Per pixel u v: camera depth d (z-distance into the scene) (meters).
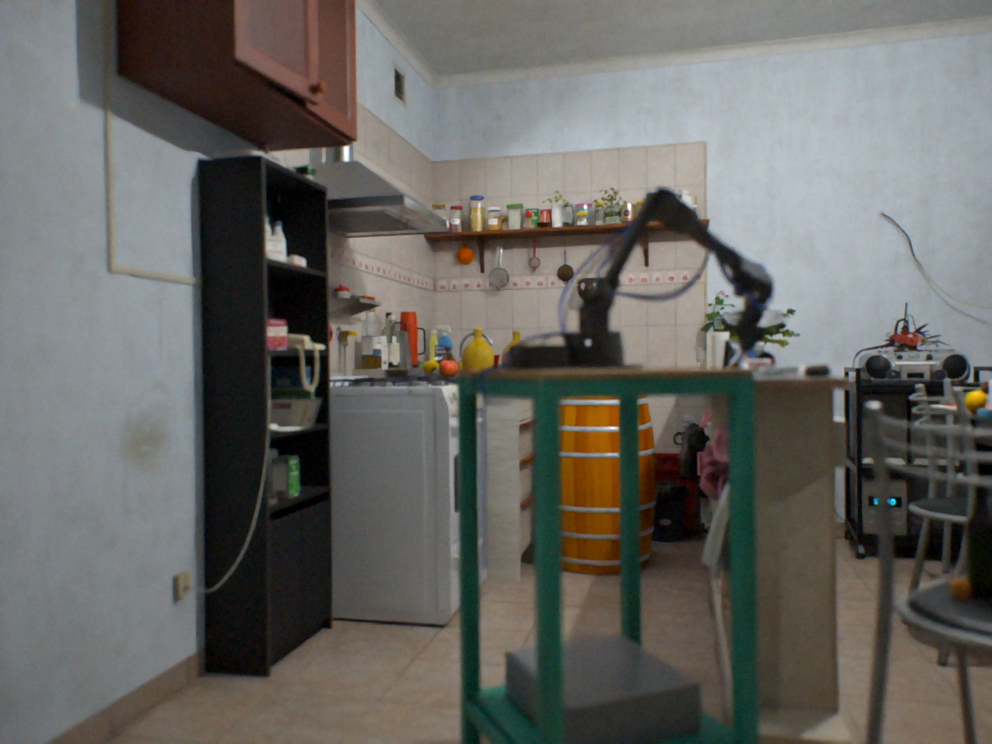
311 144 2.675
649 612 2.892
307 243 2.750
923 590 1.593
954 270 3.985
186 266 2.307
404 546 2.768
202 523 2.373
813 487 1.865
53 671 1.820
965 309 3.976
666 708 1.607
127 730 2.014
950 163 3.985
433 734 1.962
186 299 2.305
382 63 3.848
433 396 2.740
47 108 1.815
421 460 2.750
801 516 1.871
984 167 3.951
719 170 4.240
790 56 4.153
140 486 2.105
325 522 2.711
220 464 2.362
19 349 1.730
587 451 3.361
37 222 1.782
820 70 4.120
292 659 2.471
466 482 1.834
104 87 1.989
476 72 4.487
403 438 2.765
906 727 1.990
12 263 1.715
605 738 1.555
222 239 2.352
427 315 4.488
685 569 3.484
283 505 2.429
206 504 2.374
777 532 1.884
